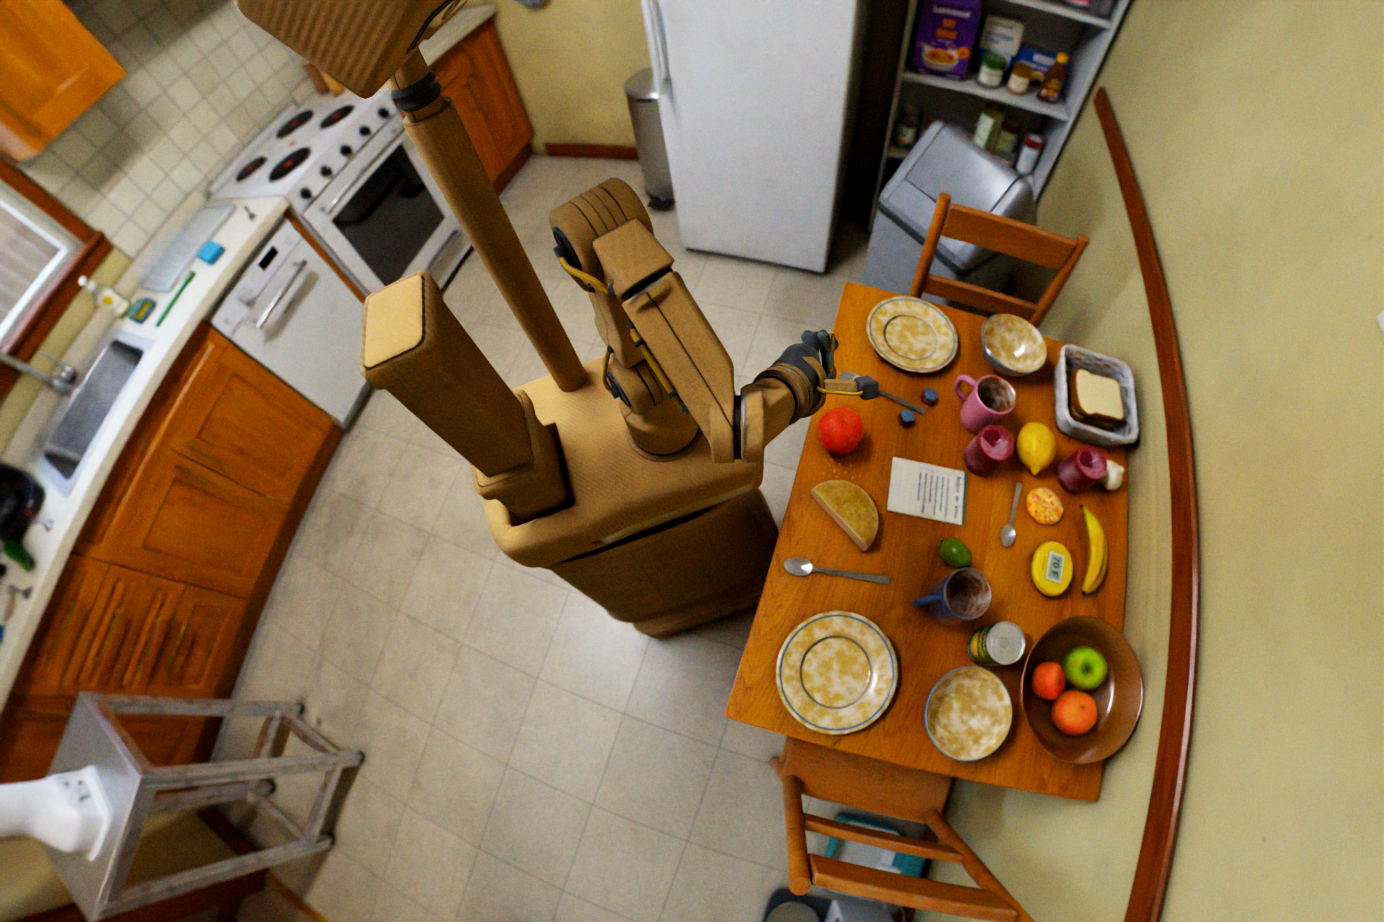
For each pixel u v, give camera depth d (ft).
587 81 6.793
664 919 3.939
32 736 2.583
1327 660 1.125
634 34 5.882
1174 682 1.848
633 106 6.022
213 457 4.205
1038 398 3.061
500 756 4.672
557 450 2.589
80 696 2.488
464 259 7.507
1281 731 1.219
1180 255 2.469
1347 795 0.898
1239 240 1.915
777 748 4.532
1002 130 5.195
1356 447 1.176
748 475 2.533
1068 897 1.967
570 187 7.944
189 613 4.218
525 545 2.403
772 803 4.327
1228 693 1.537
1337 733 1.004
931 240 3.452
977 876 2.034
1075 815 2.238
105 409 3.816
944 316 3.289
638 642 5.048
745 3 3.558
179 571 4.060
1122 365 2.886
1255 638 1.483
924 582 2.696
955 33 4.070
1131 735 2.066
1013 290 6.007
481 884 4.137
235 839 4.162
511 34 6.181
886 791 3.047
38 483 2.998
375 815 4.441
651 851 4.224
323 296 5.193
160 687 3.879
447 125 1.249
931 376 3.188
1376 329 1.122
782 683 2.513
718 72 4.291
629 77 6.581
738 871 4.089
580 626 5.156
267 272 4.351
